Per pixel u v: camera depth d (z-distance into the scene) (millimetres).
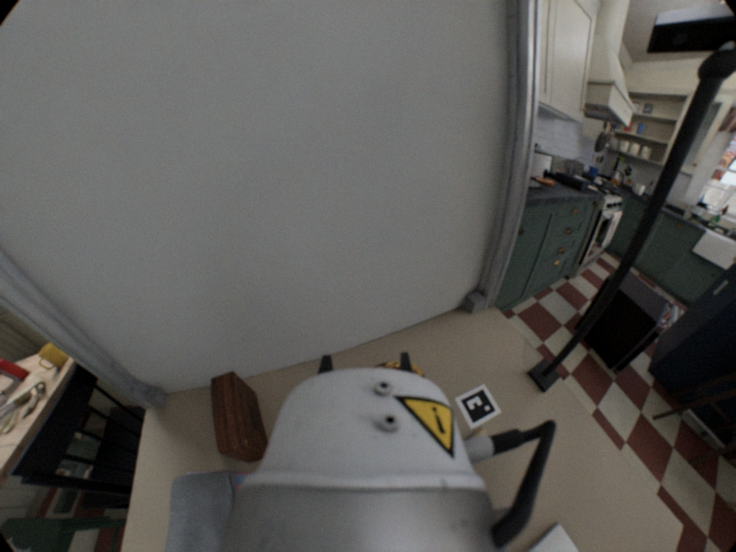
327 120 208
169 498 166
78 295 154
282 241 276
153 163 147
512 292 1207
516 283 1162
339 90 189
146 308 231
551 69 623
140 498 146
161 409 305
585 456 191
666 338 725
